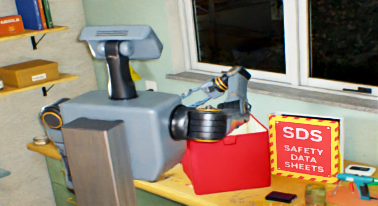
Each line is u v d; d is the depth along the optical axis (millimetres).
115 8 3366
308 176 2493
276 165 2549
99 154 1682
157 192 2535
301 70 2792
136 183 2614
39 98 3541
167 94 1810
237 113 1986
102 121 1709
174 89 3293
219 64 3142
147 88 3430
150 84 3399
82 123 1705
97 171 1712
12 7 3291
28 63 3350
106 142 1654
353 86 2639
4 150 3491
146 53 1792
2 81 3324
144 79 3432
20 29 3200
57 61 3550
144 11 3216
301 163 2483
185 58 3255
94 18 3527
